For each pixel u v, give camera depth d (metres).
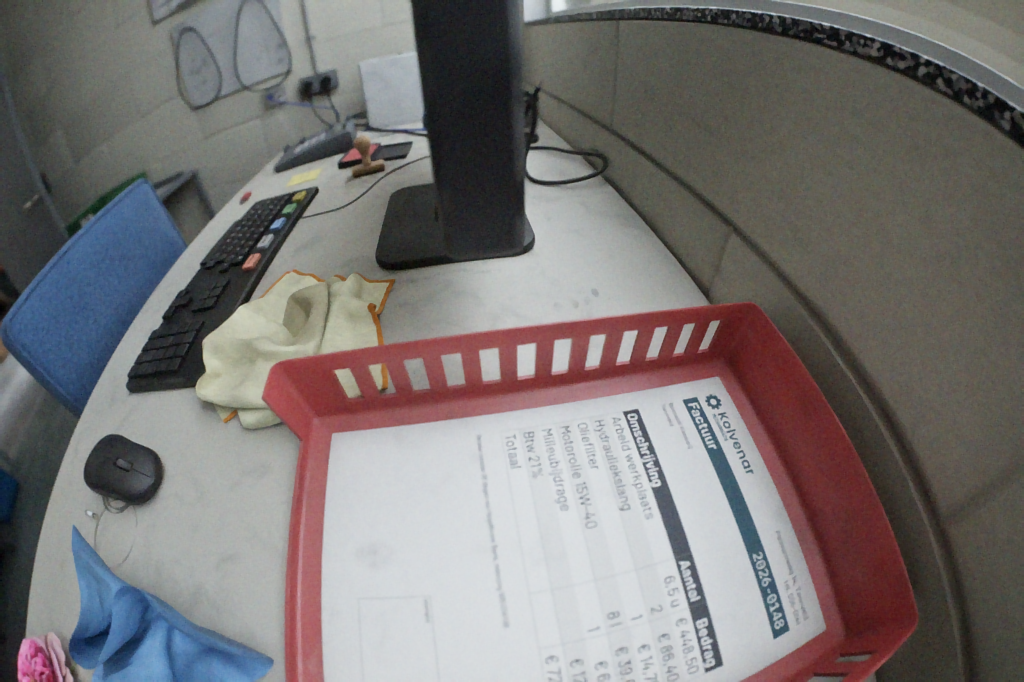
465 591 0.177
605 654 0.148
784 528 0.177
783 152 0.191
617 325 0.231
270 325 0.313
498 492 0.216
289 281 0.381
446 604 0.172
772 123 0.191
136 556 0.177
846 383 0.175
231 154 1.221
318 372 0.226
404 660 0.151
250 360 0.278
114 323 0.361
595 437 0.236
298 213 0.497
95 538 0.178
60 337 0.256
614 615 0.162
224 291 0.369
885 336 0.139
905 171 0.097
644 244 0.400
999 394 0.057
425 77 0.126
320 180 0.621
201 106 0.974
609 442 0.233
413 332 0.319
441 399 0.261
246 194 0.620
